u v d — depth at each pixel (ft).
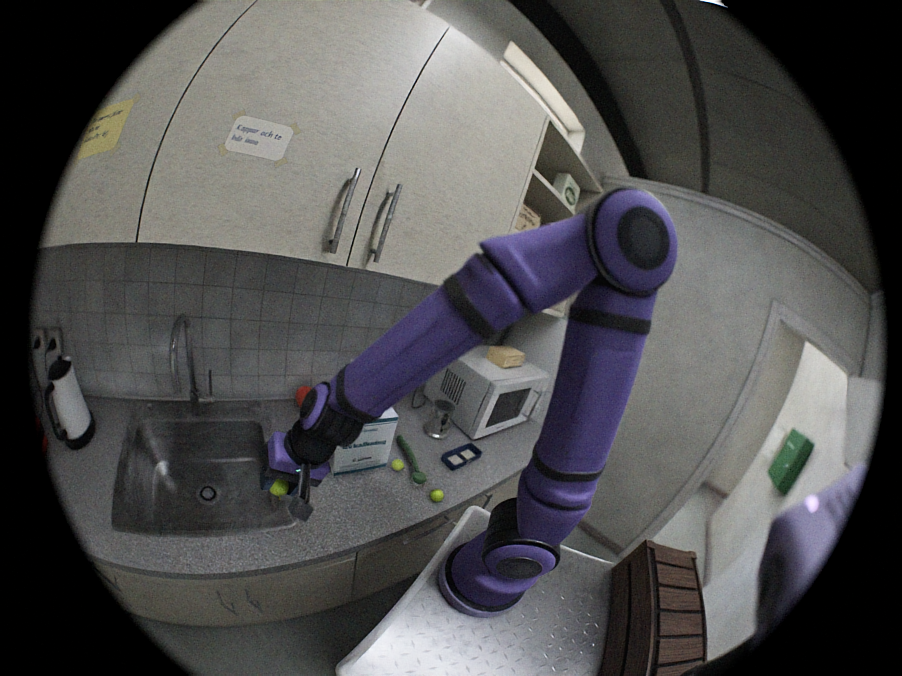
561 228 0.728
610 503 4.932
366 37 0.845
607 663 0.551
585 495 0.901
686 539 4.739
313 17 0.531
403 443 2.683
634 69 2.834
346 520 1.653
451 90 1.427
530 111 1.939
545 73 2.859
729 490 6.806
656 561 1.148
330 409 0.947
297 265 2.279
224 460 1.987
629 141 5.622
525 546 0.971
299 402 2.613
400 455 2.620
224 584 0.868
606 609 1.088
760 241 2.620
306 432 0.936
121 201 0.410
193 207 0.825
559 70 2.964
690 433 3.863
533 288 0.750
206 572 0.648
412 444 2.859
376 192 1.542
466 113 1.608
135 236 0.592
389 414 2.198
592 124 4.198
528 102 1.869
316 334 2.721
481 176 1.996
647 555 1.220
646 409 4.665
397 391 0.901
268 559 1.039
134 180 0.428
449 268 2.227
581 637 0.866
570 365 0.856
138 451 1.011
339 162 1.290
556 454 0.901
